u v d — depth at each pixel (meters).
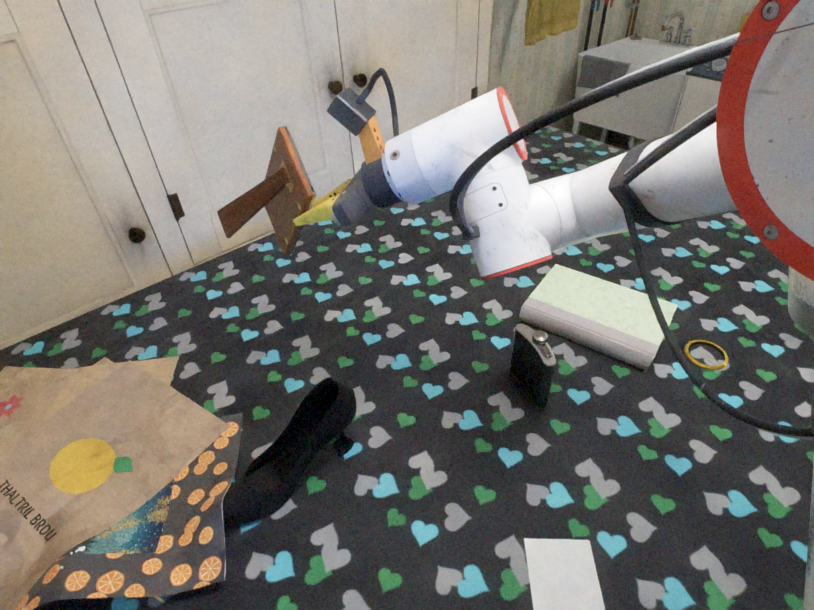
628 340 0.837
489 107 0.493
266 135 1.210
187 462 0.732
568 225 0.523
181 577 0.588
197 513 0.656
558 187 0.528
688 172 0.385
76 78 0.898
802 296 0.189
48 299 1.050
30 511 0.678
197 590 0.596
